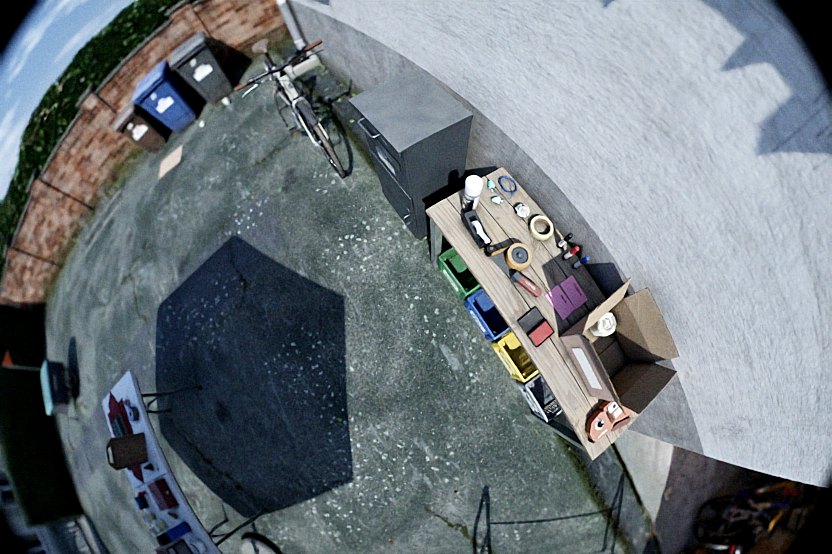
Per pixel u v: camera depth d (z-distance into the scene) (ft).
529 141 3.027
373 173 7.020
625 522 4.081
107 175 8.618
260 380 6.029
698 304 1.749
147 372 6.397
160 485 3.076
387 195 6.103
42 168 4.976
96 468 5.576
